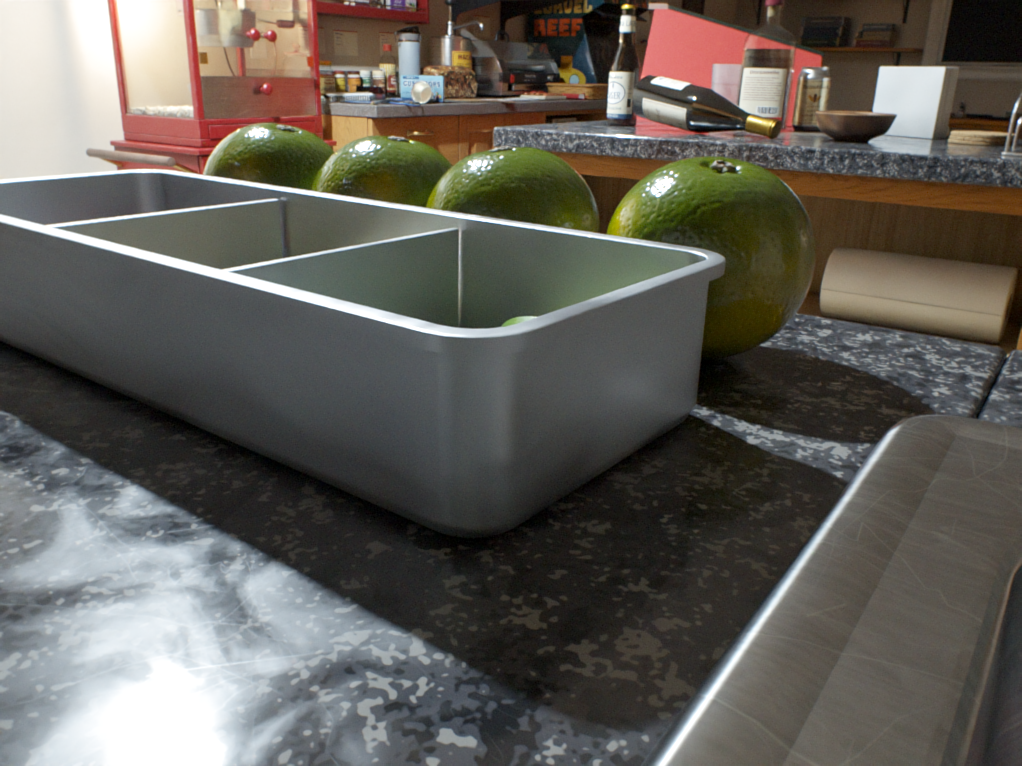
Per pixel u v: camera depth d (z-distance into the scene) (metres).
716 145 1.411
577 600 0.169
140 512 0.199
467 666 0.150
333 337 0.192
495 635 0.158
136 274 0.238
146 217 0.314
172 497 0.206
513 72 3.707
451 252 0.301
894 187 1.292
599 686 0.146
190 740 0.132
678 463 0.230
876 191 1.308
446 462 0.180
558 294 0.285
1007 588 0.177
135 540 0.187
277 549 0.185
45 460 0.224
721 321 0.283
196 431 0.244
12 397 0.266
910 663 0.149
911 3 5.653
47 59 2.429
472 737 0.134
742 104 1.690
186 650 0.152
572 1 4.041
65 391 0.271
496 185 0.326
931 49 5.650
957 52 5.604
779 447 0.242
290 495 0.208
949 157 1.223
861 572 0.175
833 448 0.242
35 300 0.283
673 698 0.143
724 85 2.582
